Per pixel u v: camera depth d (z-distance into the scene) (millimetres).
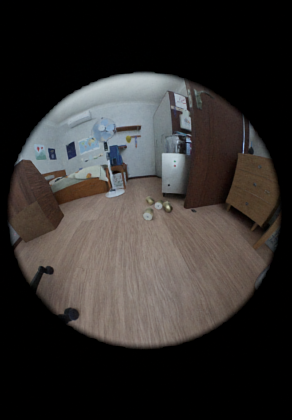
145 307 135
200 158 384
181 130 851
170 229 457
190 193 540
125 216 609
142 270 264
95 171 1020
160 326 70
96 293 161
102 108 827
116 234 448
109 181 1208
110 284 205
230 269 160
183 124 737
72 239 390
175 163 598
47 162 829
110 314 101
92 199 1053
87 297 135
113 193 1018
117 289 191
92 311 93
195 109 169
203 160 392
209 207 634
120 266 279
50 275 138
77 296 123
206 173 453
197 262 254
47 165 858
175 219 534
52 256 237
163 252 331
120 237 427
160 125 1095
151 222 528
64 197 1095
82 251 325
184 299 140
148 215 524
